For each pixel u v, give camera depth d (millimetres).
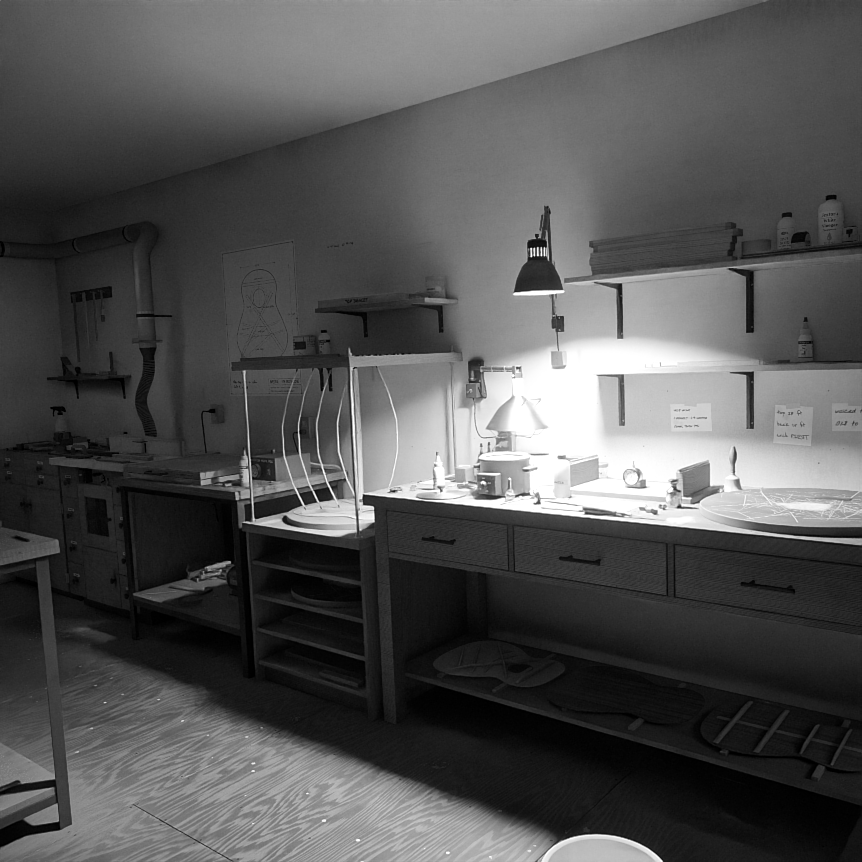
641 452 3097
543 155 3227
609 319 3123
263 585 3616
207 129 3846
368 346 3924
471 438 3594
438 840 2383
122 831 2497
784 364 2519
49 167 4440
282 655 3653
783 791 2565
